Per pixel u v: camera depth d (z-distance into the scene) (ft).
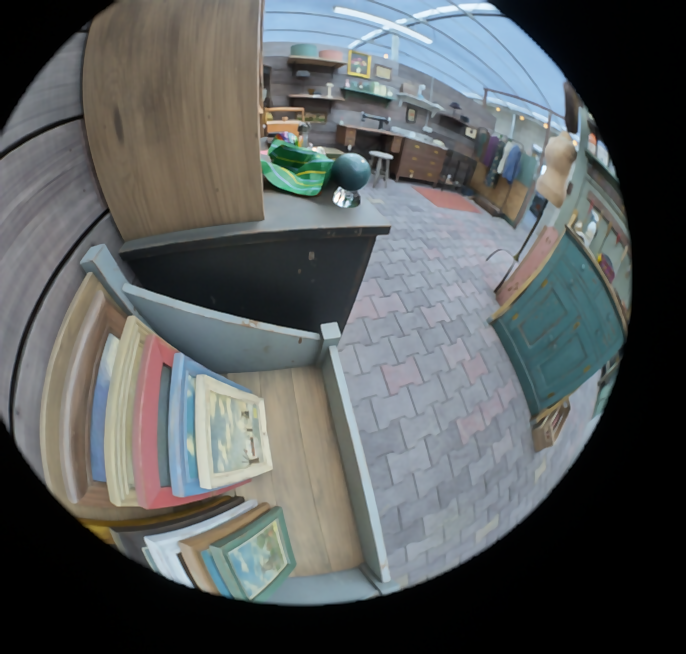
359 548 0.468
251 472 0.923
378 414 2.272
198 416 0.837
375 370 2.763
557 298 1.484
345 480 1.077
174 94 0.515
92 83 0.246
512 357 2.448
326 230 1.075
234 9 0.254
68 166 0.408
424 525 0.769
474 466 1.281
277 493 0.988
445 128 7.928
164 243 0.947
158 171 0.755
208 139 0.719
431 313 3.504
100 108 0.385
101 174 0.635
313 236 1.091
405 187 8.802
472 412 2.011
